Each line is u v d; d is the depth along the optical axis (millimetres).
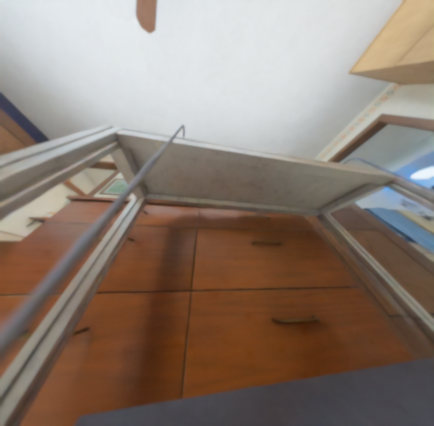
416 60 660
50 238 426
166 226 523
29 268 357
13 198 127
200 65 1037
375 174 370
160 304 333
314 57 1006
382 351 317
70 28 879
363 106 1298
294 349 301
